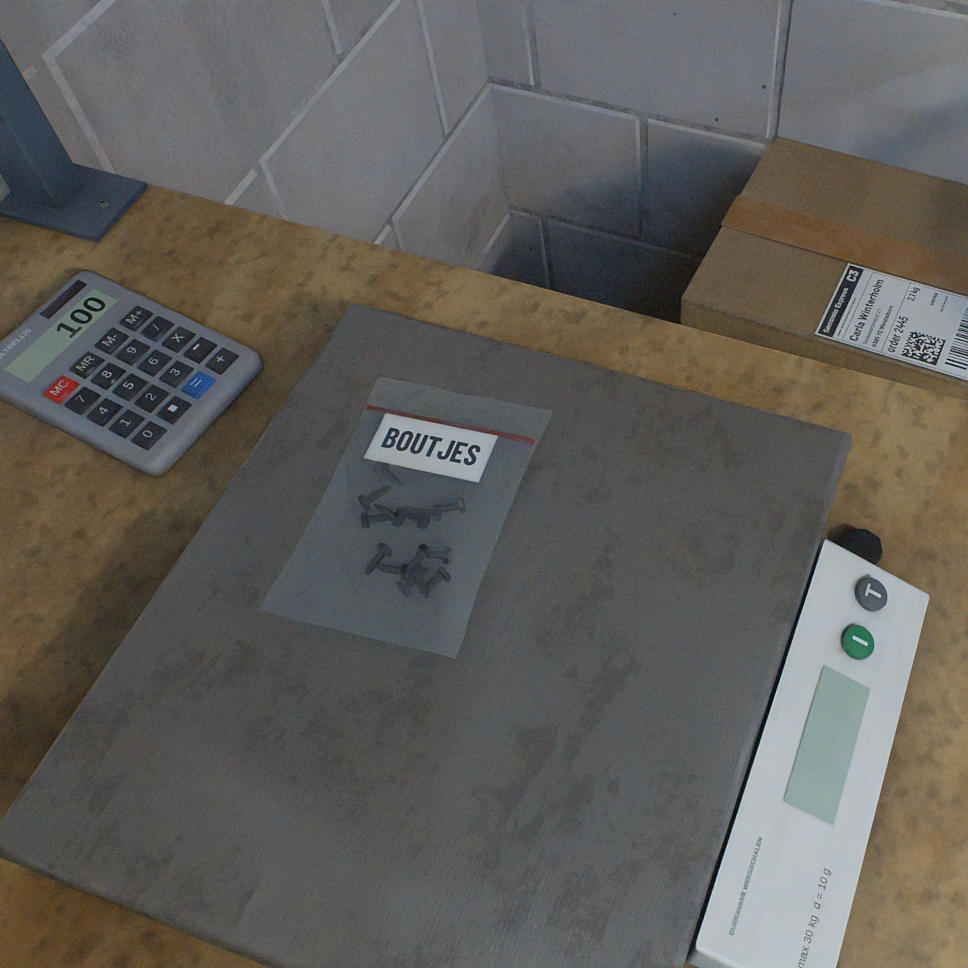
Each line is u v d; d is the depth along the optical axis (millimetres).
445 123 1317
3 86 659
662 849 443
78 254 712
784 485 538
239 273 699
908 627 525
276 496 542
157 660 495
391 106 1186
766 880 450
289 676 489
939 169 1255
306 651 495
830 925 452
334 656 493
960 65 1142
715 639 493
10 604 572
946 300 998
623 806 453
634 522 528
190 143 908
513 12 1292
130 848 449
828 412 627
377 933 428
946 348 967
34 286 697
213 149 937
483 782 460
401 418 547
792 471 542
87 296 665
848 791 479
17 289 696
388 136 1198
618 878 437
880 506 592
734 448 550
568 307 676
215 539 529
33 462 622
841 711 493
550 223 1566
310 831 451
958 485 598
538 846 445
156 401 623
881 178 1090
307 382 581
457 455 534
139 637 501
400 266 699
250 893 438
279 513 536
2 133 679
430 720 476
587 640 495
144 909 436
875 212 1064
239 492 543
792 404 631
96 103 802
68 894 491
